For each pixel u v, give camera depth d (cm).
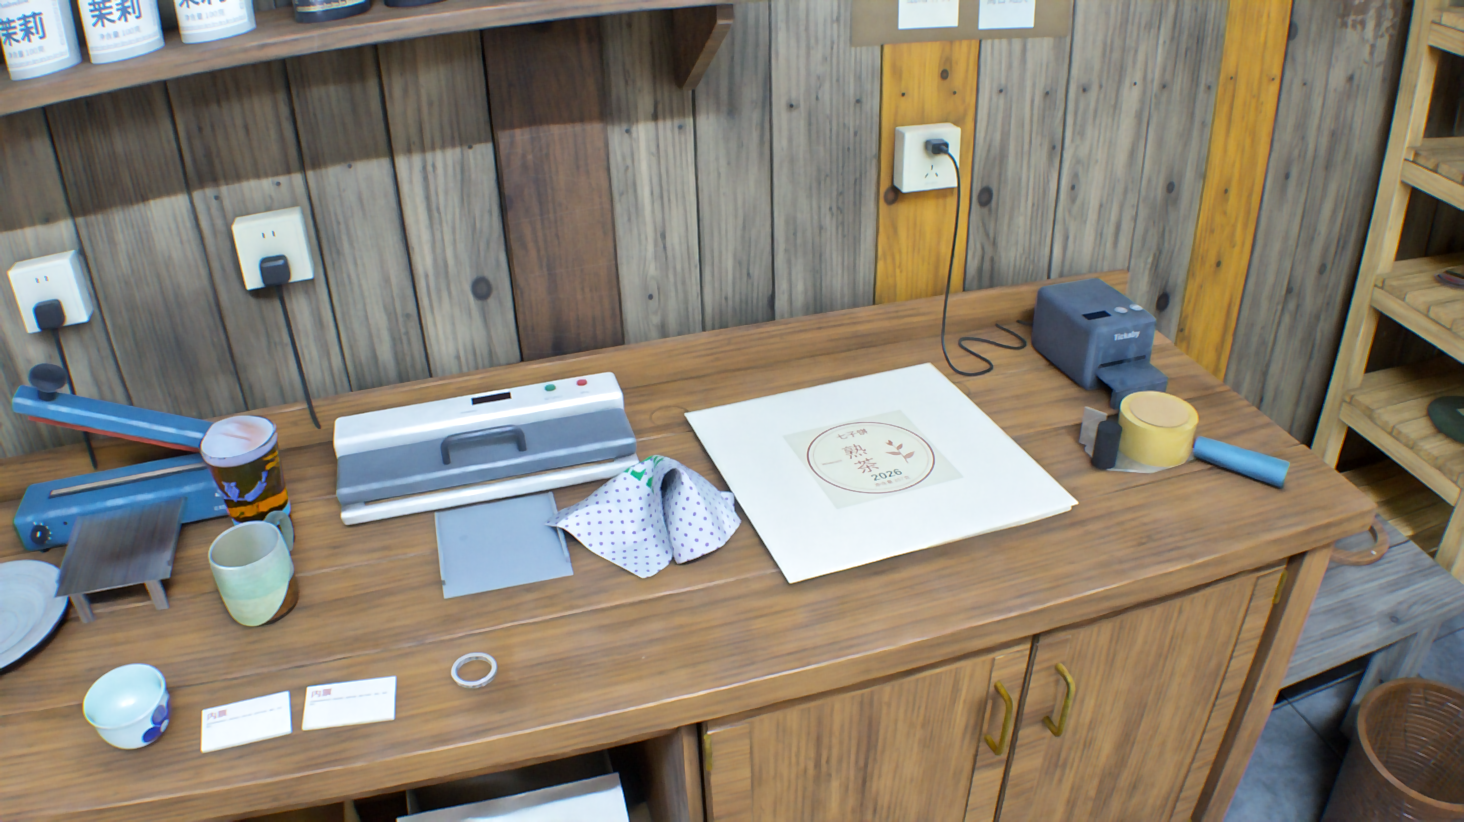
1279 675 135.4
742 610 107.1
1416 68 155.9
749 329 146.8
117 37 92.4
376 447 124.2
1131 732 130.6
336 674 99.6
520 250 134.0
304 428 134.0
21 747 89.4
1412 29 154.5
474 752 93.1
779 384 145.6
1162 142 156.9
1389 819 141.9
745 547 115.7
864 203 147.7
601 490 118.7
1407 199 168.9
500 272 137.1
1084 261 164.1
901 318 153.0
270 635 104.3
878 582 110.1
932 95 142.0
